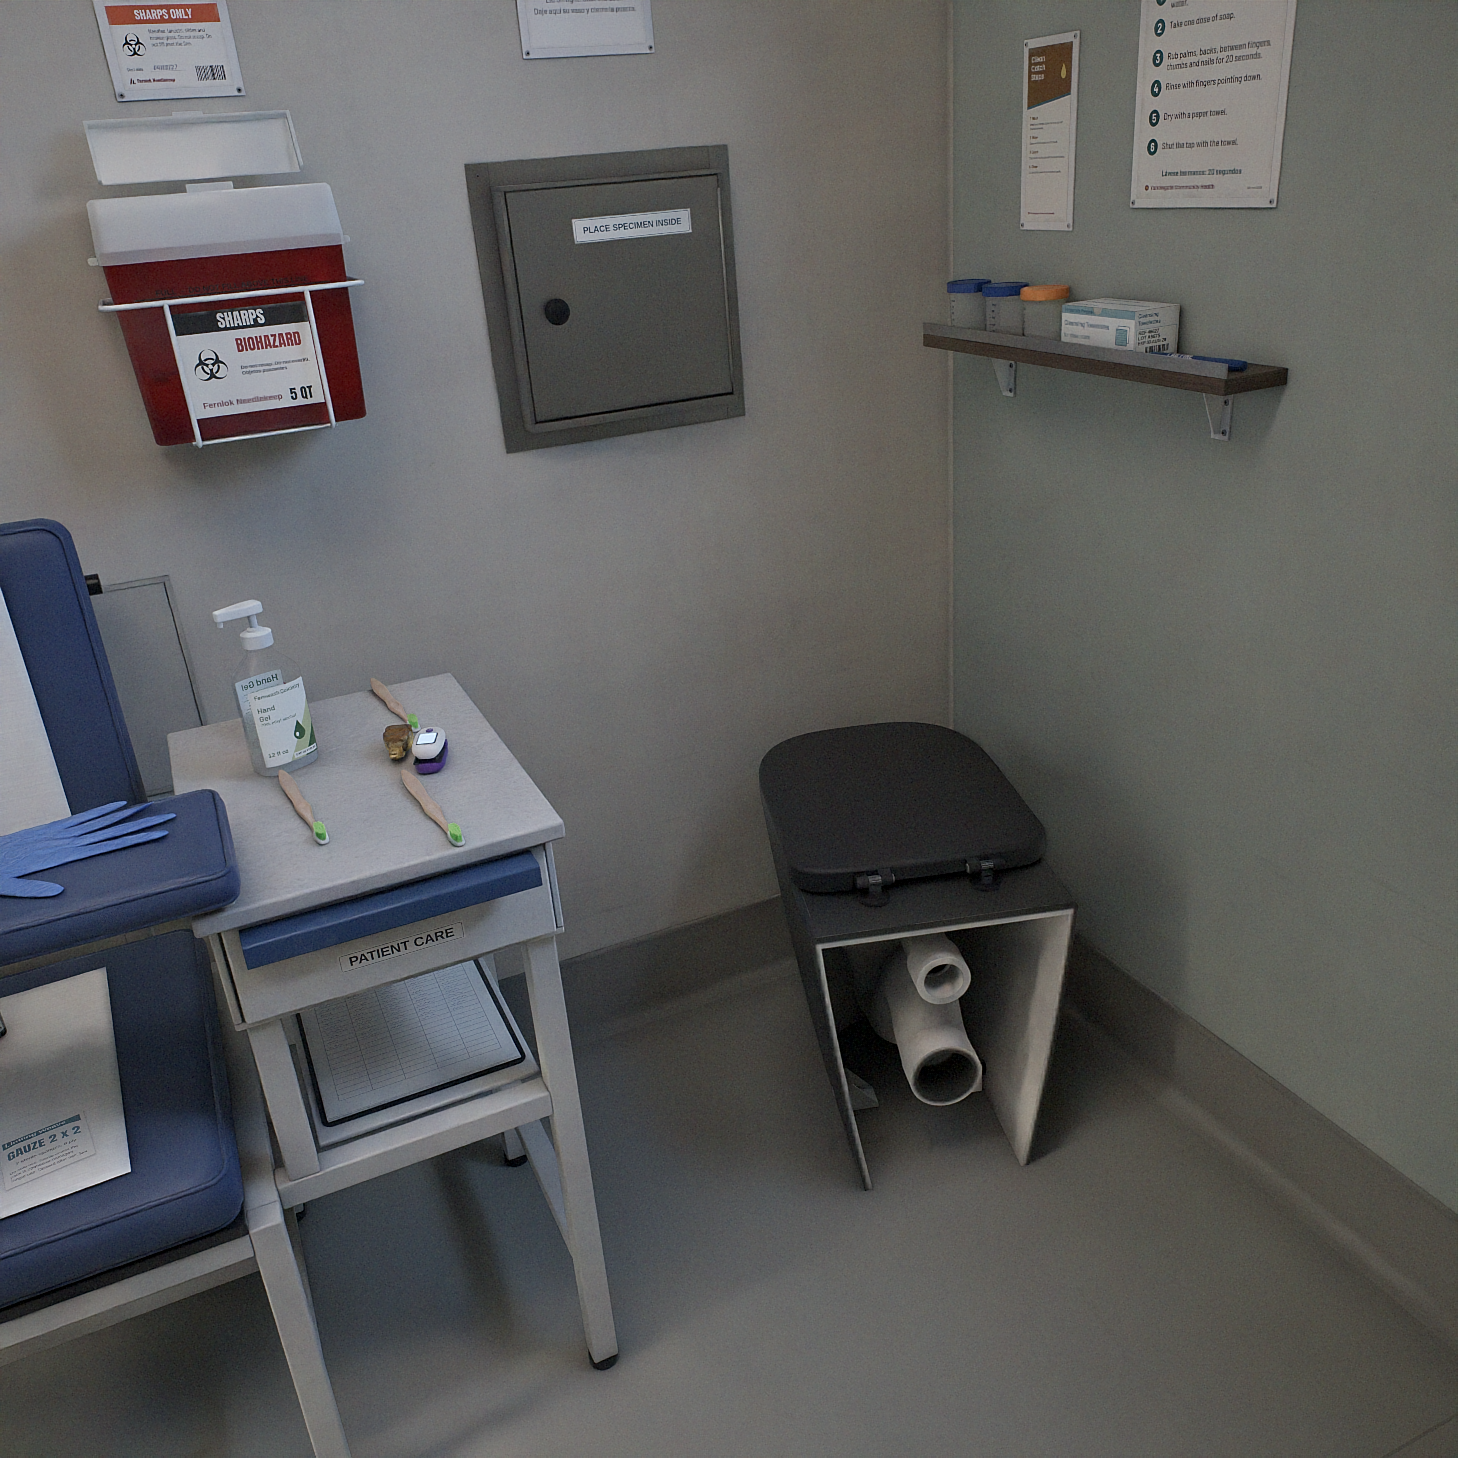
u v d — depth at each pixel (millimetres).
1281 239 1429
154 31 1470
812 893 1747
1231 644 1642
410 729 1438
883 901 1707
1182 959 1881
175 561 1678
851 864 1728
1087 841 2028
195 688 1742
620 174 1741
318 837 1254
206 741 1512
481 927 1277
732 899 2256
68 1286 1191
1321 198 1370
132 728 1727
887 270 1959
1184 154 1522
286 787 1357
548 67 1659
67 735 1479
